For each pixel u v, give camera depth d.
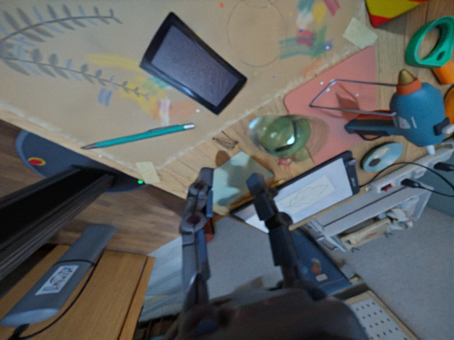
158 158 0.199
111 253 1.360
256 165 0.250
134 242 1.399
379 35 0.173
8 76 0.121
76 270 0.847
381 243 0.672
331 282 0.608
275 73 0.170
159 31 0.119
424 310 0.488
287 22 0.144
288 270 0.079
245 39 0.144
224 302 0.066
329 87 0.195
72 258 0.884
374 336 0.488
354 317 0.055
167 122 0.174
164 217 1.284
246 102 0.182
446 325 0.449
